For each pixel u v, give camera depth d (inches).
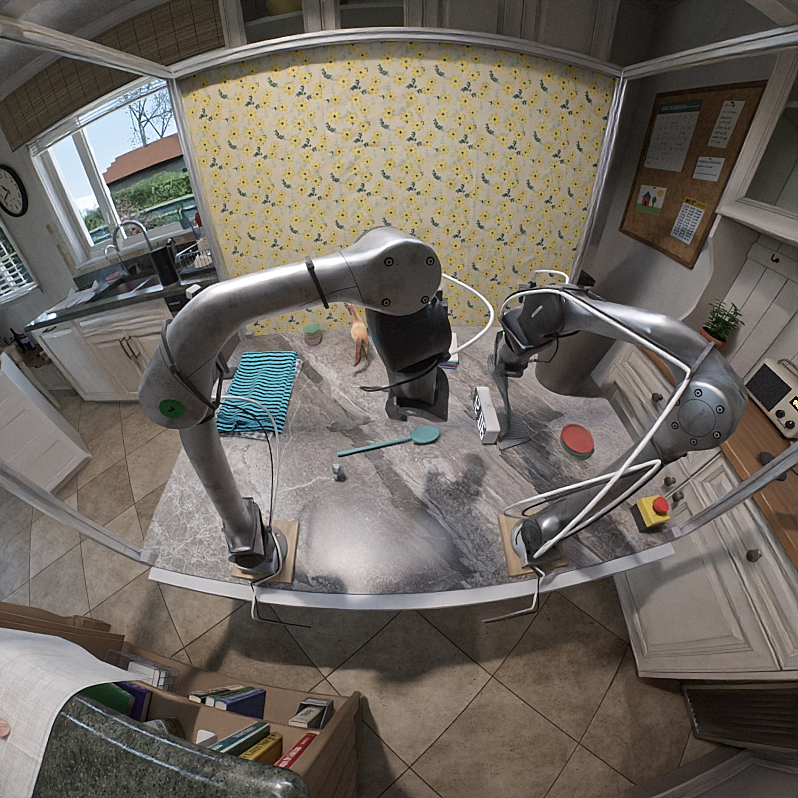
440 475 26.66
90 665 11.01
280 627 37.39
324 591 19.41
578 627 34.88
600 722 23.88
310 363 38.86
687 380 7.16
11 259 50.12
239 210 30.33
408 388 14.04
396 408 16.25
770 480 11.27
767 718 11.71
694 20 15.88
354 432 30.46
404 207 31.72
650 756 18.54
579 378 30.93
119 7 19.00
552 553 19.25
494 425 27.51
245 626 36.89
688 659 18.99
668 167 32.74
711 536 20.88
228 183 27.57
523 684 30.13
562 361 30.49
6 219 43.05
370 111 23.14
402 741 25.77
